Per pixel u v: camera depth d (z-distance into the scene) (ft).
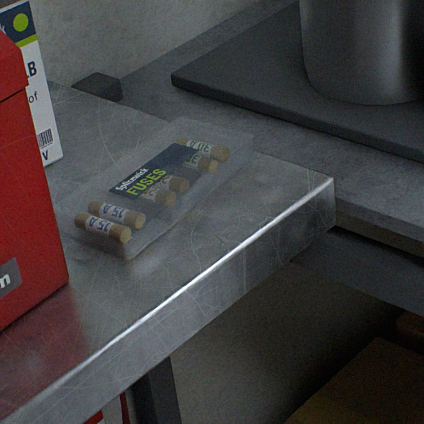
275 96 2.834
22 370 1.911
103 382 1.960
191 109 2.913
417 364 4.255
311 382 4.474
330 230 2.646
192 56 3.186
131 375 2.013
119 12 3.089
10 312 2.008
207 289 2.106
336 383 4.219
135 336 1.988
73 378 1.898
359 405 4.106
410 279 2.460
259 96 2.844
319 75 2.781
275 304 4.110
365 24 2.617
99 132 2.601
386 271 2.500
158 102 2.969
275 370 4.245
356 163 2.590
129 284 2.084
